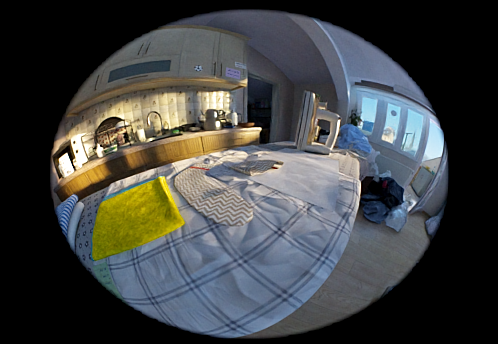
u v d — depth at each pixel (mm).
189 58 467
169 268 58
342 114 1399
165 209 120
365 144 1002
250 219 124
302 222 117
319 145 373
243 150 380
